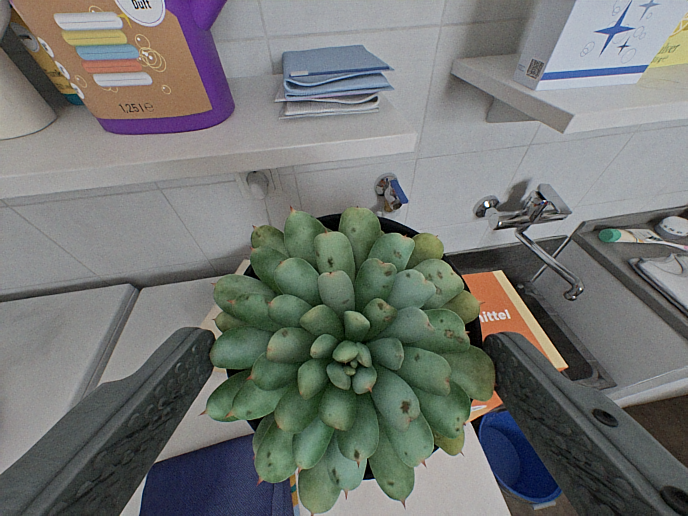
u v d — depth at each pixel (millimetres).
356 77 235
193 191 485
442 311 82
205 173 215
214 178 473
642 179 674
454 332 79
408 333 79
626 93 265
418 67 399
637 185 688
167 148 215
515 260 833
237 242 595
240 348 94
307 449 81
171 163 204
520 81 300
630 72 276
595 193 682
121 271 600
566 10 239
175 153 209
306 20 338
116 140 230
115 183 209
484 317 221
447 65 404
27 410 412
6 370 457
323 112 255
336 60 269
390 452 91
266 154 212
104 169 199
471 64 371
